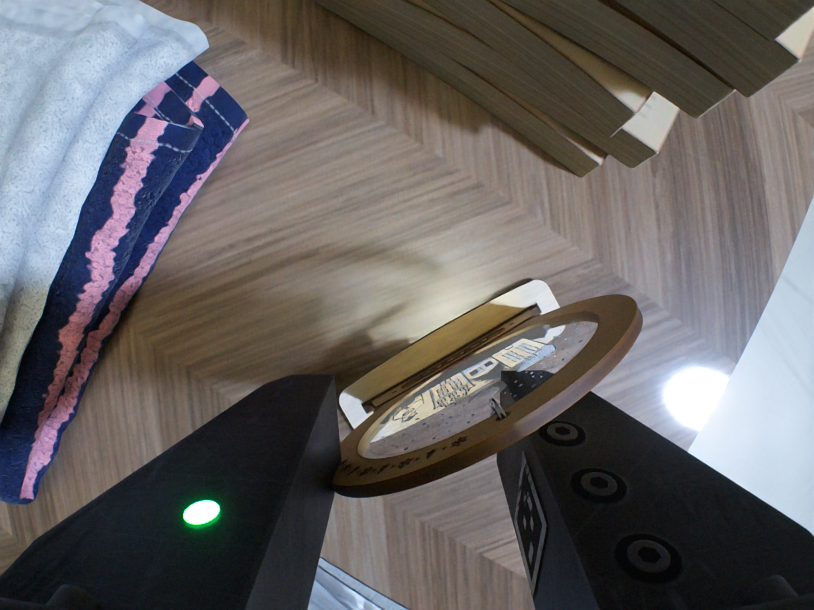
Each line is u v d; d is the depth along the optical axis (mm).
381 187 177
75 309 145
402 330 177
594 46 112
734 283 179
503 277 178
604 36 107
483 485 177
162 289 176
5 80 125
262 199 177
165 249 176
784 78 180
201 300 176
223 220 176
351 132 177
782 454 181
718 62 89
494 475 177
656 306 179
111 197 138
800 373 181
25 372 143
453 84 175
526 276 178
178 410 176
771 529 51
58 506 175
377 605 173
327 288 177
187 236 176
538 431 80
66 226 135
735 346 179
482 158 178
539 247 178
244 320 176
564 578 56
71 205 134
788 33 73
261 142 177
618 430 79
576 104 133
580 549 52
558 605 58
